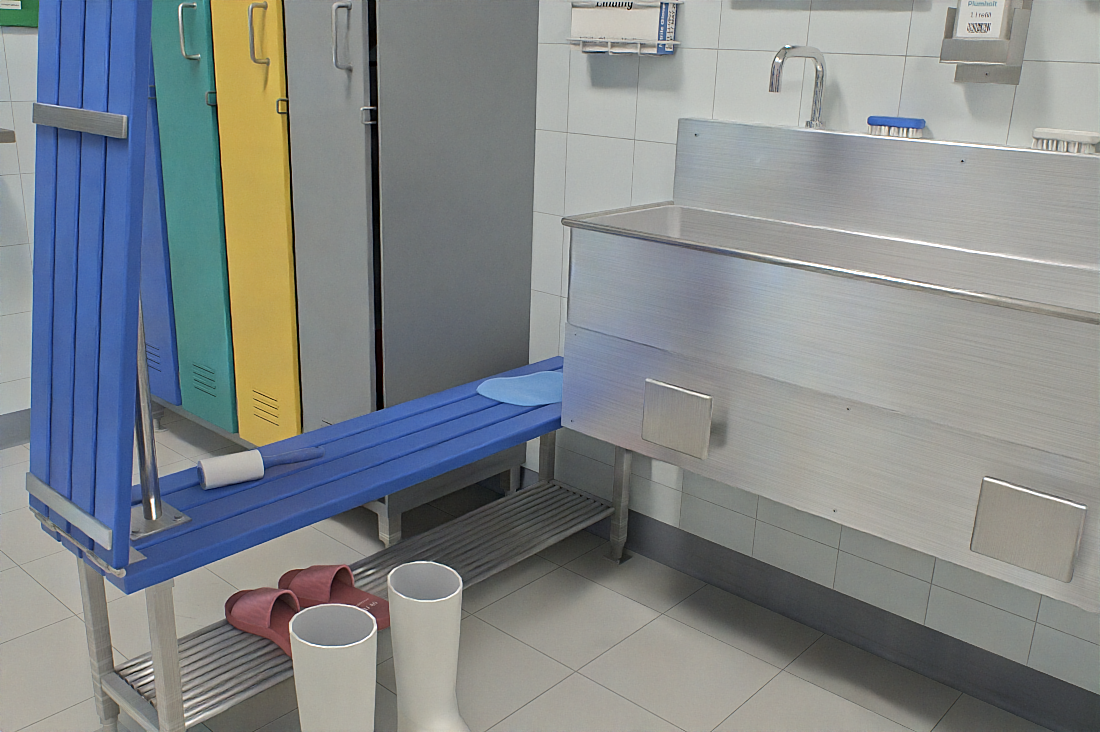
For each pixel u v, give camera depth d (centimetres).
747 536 226.1
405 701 163.1
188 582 227.6
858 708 191.8
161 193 271.8
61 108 139.1
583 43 218.4
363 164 210.2
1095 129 162.4
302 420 272.3
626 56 220.5
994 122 172.5
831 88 190.7
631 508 247.8
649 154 221.9
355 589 195.8
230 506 165.3
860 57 185.7
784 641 212.9
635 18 208.2
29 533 247.0
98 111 133.5
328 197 220.7
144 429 154.0
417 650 157.6
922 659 203.3
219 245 255.6
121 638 205.7
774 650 209.6
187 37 245.2
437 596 166.9
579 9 217.3
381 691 192.0
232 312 258.3
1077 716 184.5
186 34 245.2
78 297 141.5
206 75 243.1
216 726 180.5
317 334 234.7
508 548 219.9
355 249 218.2
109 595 221.2
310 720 147.7
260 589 188.1
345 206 217.3
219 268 258.0
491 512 236.8
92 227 137.1
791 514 217.0
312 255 229.3
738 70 203.0
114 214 132.7
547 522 232.3
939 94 177.7
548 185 243.6
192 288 269.6
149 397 153.6
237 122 238.4
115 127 129.3
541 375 234.4
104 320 136.8
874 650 210.0
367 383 225.6
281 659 177.8
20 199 284.2
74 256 141.6
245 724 181.4
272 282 242.8
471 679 196.6
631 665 202.8
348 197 215.9
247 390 261.5
